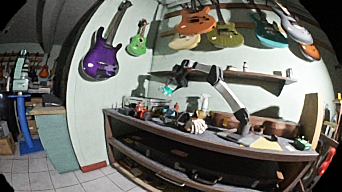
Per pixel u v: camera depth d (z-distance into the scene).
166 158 0.594
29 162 0.345
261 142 0.330
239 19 0.608
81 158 0.711
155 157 0.645
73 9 0.766
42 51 1.682
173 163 0.565
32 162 0.384
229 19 0.673
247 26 0.574
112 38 0.672
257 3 0.351
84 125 0.758
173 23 1.070
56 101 0.671
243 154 0.293
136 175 0.770
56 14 0.582
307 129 0.199
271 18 0.359
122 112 0.824
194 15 0.602
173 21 1.067
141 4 0.851
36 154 0.553
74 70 0.622
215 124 0.604
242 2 0.474
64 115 0.654
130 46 0.876
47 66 1.981
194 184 0.401
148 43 1.164
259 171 0.318
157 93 1.233
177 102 1.090
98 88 0.828
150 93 1.294
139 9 0.870
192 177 0.449
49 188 0.237
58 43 2.009
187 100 1.027
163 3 1.076
